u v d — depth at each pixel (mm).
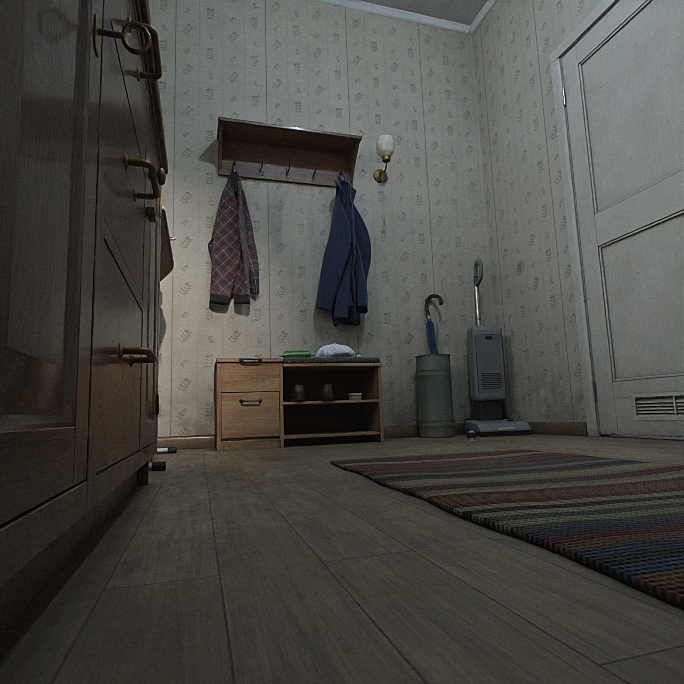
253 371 2417
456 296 3174
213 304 2719
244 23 3012
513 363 3037
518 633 346
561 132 2626
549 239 2730
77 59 449
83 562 560
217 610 407
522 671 297
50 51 345
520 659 311
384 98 3227
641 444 1859
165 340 2619
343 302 2754
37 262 320
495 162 3232
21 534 288
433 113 3322
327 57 3146
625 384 2241
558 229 2662
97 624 388
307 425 2753
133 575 507
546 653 317
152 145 1080
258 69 2996
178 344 2636
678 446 1723
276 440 2420
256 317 2778
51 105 348
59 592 464
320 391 2524
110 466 596
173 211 2727
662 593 394
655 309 2110
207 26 2939
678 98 2013
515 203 3025
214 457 1965
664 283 2069
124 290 684
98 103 503
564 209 2619
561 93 2633
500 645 330
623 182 2272
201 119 2848
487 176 3321
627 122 2253
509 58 3091
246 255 2670
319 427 2771
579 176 2518
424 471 1226
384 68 3259
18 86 287
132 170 760
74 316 423
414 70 3327
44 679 307
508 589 431
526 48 2931
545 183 2764
